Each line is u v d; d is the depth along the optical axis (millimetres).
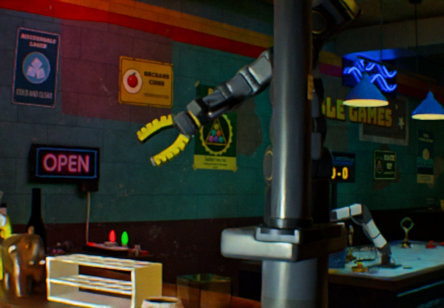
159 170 4217
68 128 3711
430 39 5029
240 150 4781
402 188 6586
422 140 6934
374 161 6163
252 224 4872
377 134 6213
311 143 843
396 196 6490
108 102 3922
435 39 4996
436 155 7206
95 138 3851
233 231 873
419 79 6914
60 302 1275
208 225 4537
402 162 6588
